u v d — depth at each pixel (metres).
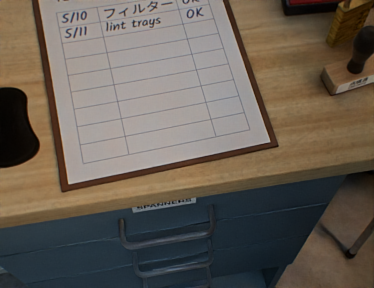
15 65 0.533
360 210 1.401
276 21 0.572
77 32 0.551
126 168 0.480
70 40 0.546
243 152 0.493
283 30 0.566
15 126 0.495
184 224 0.624
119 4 0.570
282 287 1.298
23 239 0.570
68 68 0.530
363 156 0.498
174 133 0.499
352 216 1.392
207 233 0.565
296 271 1.318
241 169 0.488
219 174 0.484
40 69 0.532
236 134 0.501
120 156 0.486
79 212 0.483
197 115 0.509
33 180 0.476
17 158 0.482
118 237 0.623
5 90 0.514
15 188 0.472
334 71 0.515
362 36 0.471
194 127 0.503
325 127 0.512
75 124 0.500
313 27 0.569
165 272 0.678
